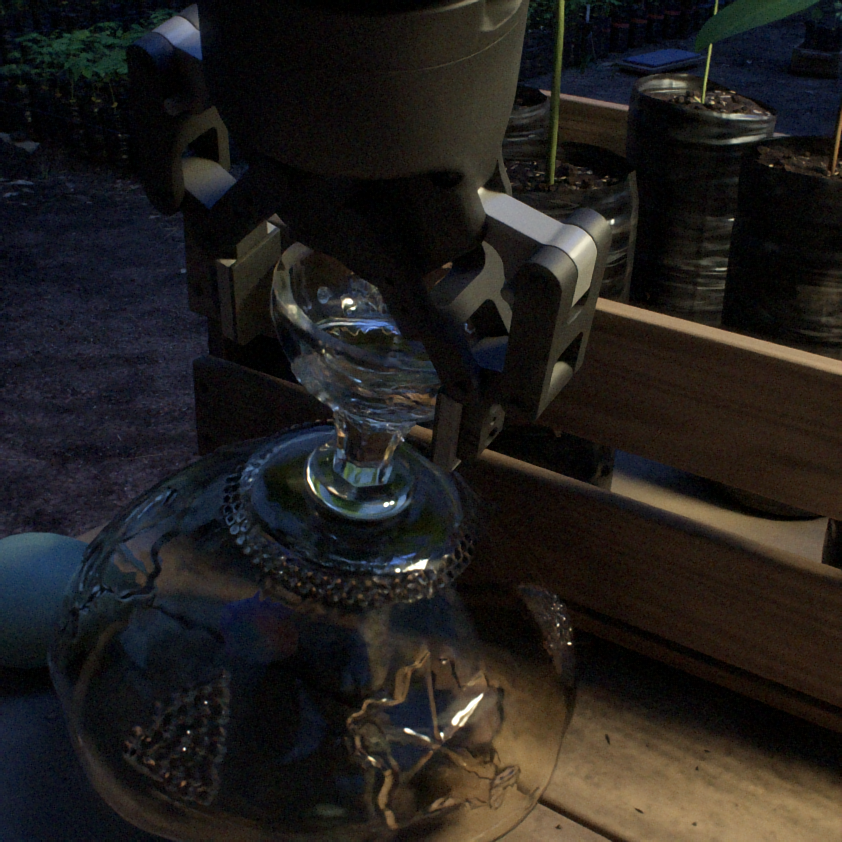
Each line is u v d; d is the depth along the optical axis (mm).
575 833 493
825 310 613
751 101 772
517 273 314
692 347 503
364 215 310
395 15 252
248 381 649
